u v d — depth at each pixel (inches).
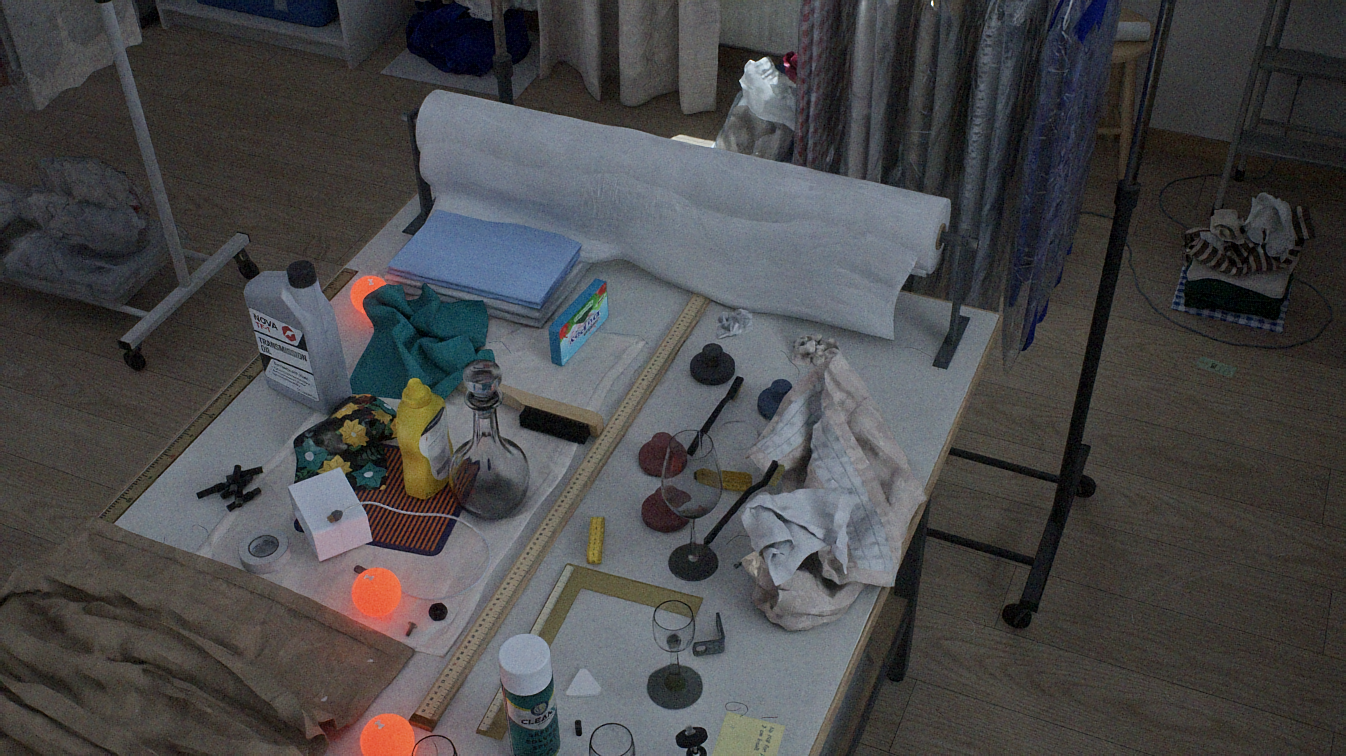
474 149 100.12
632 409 91.94
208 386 149.64
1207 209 168.10
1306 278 158.18
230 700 76.06
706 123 184.61
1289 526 131.64
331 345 90.27
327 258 165.44
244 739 73.72
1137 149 102.31
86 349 154.55
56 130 187.37
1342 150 158.97
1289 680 119.19
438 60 197.31
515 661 68.74
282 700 73.47
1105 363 148.72
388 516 85.86
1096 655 121.56
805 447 84.85
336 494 84.11
